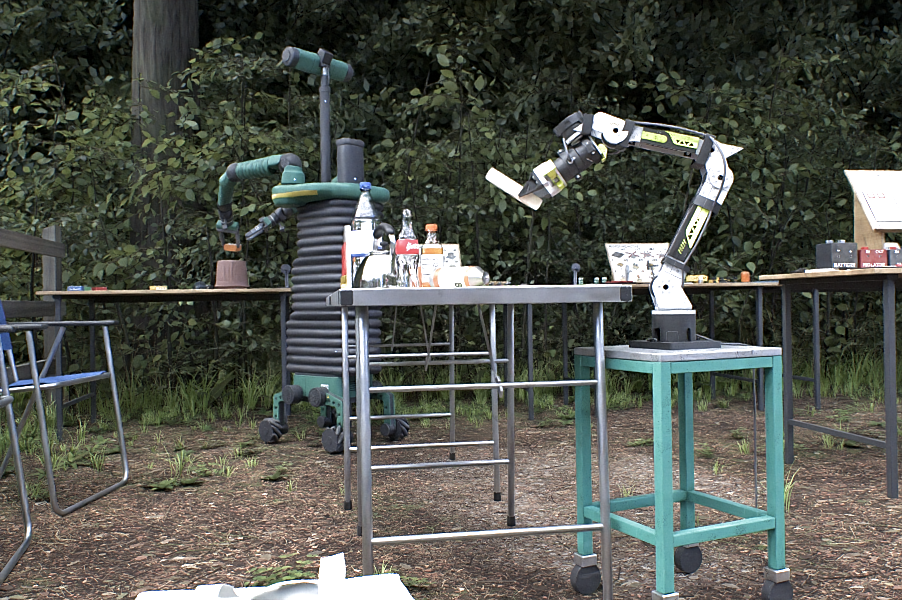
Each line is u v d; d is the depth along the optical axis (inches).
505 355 198.74
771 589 65.97
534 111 316.95
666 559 61.23
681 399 76.37
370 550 62.20
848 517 94.49
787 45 300.71
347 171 146.62
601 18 293.44
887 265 116.55
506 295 62.74
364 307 63.20
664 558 61.15
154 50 237.03
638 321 264.28
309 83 331.61
